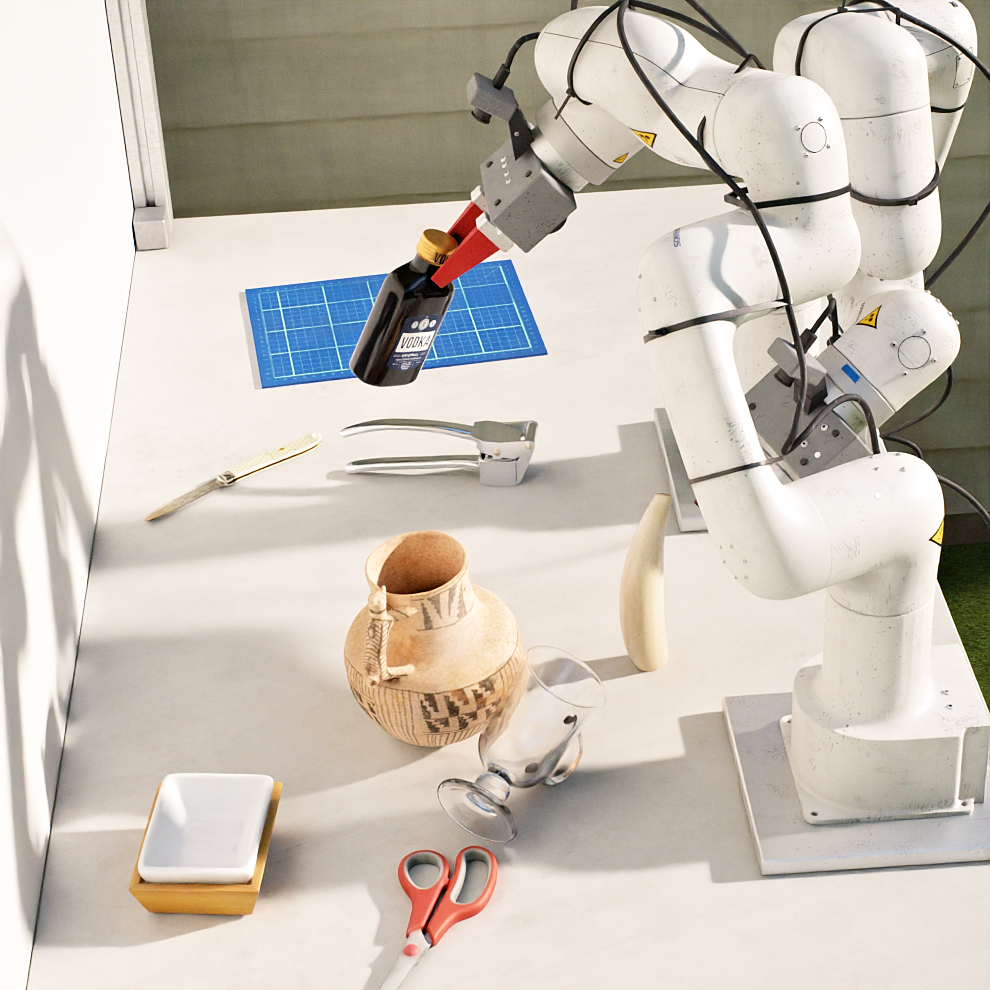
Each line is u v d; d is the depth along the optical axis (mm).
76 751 1933
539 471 2267
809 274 1684
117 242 2542
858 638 1743
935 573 1730
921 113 1858
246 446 2329
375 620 1814
